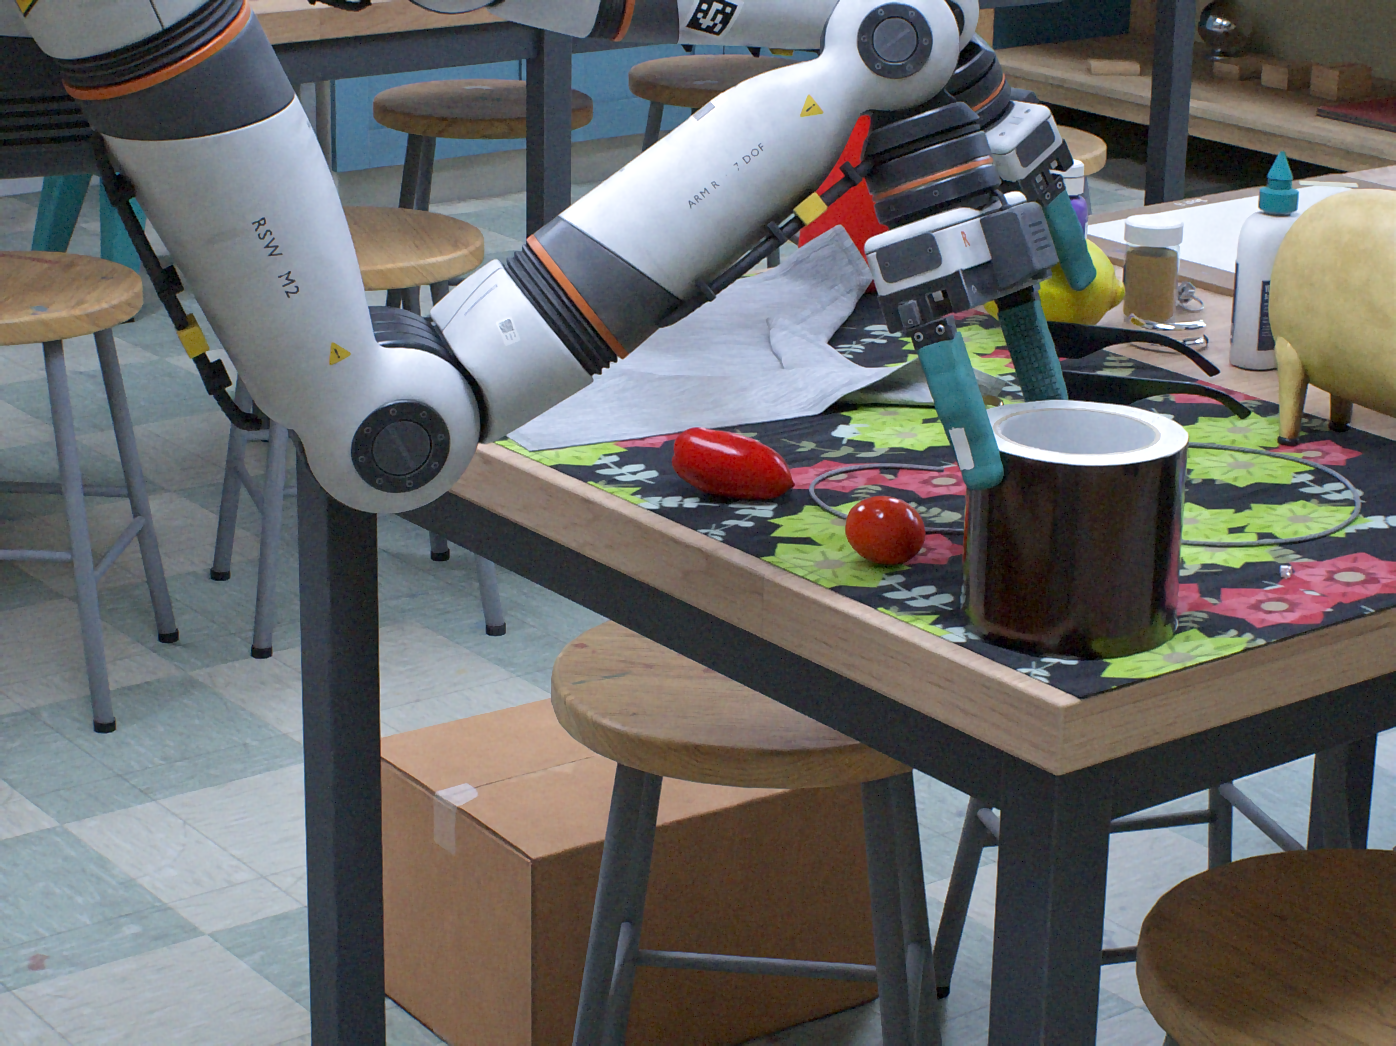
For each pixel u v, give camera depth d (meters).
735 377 1.919
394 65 3.492
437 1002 2.652
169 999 2.724
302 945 2.831
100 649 3.295
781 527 1.679
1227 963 1.806
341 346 1.449
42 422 4.417
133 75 1.365
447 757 2.664
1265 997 1.765
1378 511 1.725
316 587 2.051
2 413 4.457
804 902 2.658
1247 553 1.651
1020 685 1.463
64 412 3.246
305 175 1.421
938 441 1.840
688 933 2.590
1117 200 5.974
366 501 1.491
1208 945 1.828
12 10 1.447
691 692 2.205
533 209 3.677
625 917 2.447
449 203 5.845
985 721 1.486
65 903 2.906
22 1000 2.717
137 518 3.495
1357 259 1.770
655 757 2.127
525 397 1.495
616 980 2.357
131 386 4.604
